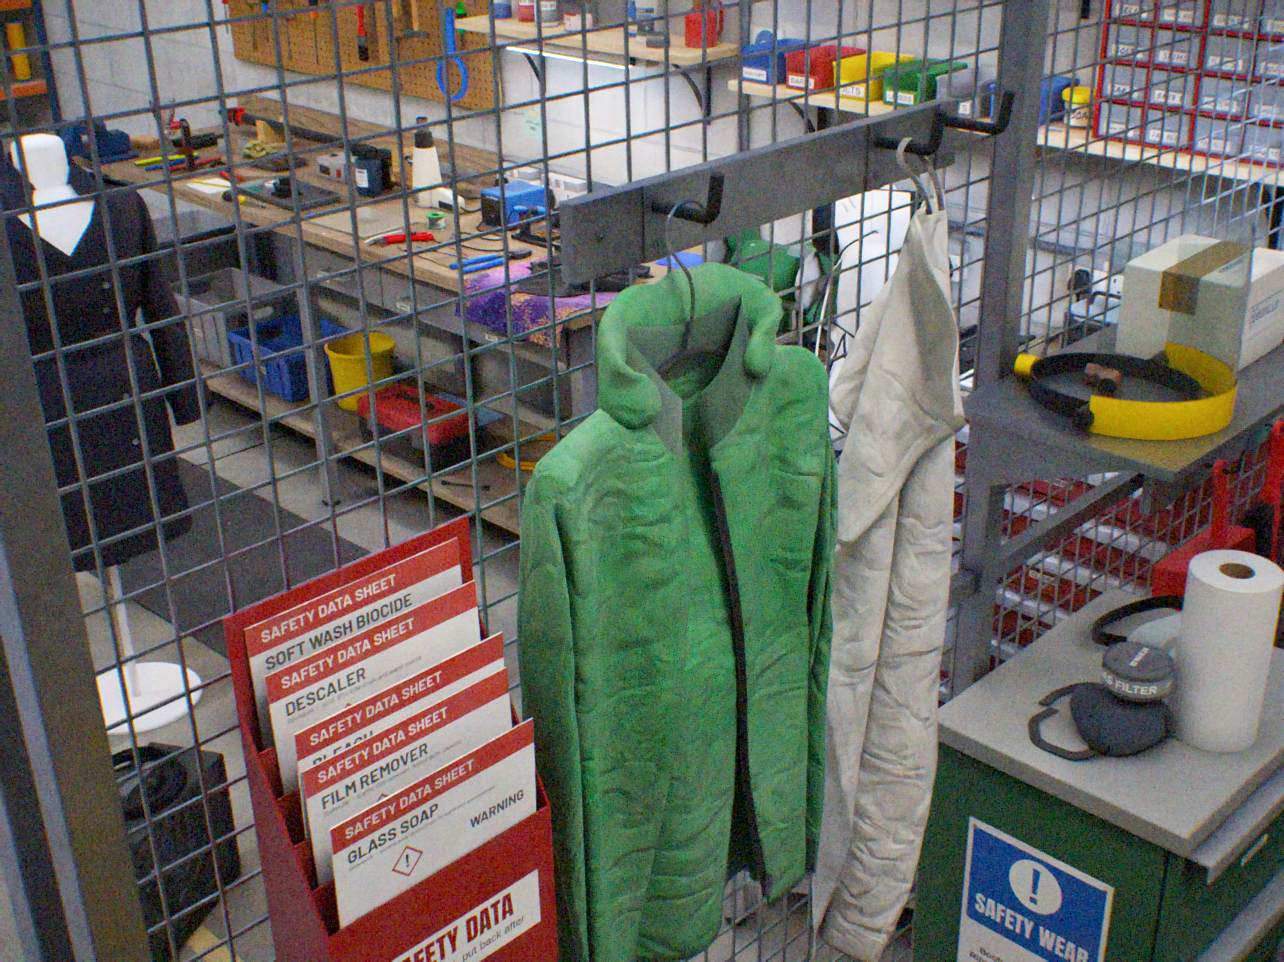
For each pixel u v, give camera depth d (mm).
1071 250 3306
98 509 3407
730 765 1604
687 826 1576
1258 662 1906
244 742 1229
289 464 5010
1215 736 1947
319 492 4818
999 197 1845
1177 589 2357
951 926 2145
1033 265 1975
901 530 1696
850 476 1630
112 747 3601
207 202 4551
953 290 3580
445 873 1319
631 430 1343
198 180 4725
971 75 3299
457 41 4500
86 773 1015
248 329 5137
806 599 1648
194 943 3004
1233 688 1915
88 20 6059
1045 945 2027
